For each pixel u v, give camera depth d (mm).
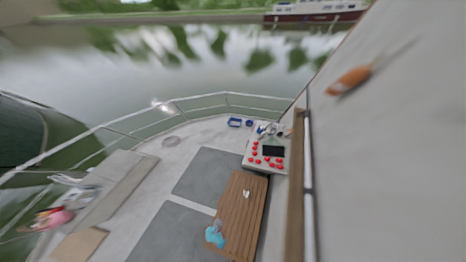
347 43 754
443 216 213
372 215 315
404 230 252
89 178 1290
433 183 237
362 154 401
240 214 980
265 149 1044
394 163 308
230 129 2113
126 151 1503
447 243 201
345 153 470
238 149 1830
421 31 357
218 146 1882
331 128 609
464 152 216
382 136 360
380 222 294
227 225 947
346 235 360
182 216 1292
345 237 360
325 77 891
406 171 281
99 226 1264
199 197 1409
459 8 292
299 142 749
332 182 481
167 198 1416
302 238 456
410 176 272
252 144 1094
